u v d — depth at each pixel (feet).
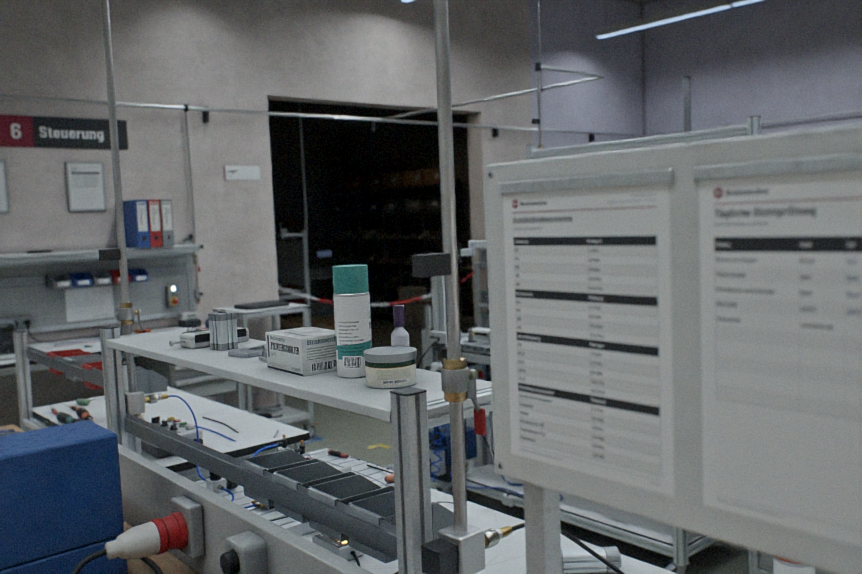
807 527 2.170
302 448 7.713
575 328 2.716
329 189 45.334
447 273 3.649
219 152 19.635
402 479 3.898
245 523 4.780
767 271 2.195
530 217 2.826
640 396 2.541
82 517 5.115
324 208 45.362
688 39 29.462
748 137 2.207
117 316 17.377
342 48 21.887
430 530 3.907
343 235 44.388
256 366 5.242
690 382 2.404
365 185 42.790
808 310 2.119
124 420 6.970
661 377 2.477
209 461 5.736
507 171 2.892
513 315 2.928
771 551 2.255
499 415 3.028
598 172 2.592
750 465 2.279
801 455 2.166
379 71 22.734
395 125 42.612
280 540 4.473
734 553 12.209
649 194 2.454
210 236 19.556
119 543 4.978
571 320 2.726
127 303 7.261
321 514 4.650
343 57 21.918
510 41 26.166
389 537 4.164
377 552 4.299
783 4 26.762
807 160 2.082
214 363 5.422
